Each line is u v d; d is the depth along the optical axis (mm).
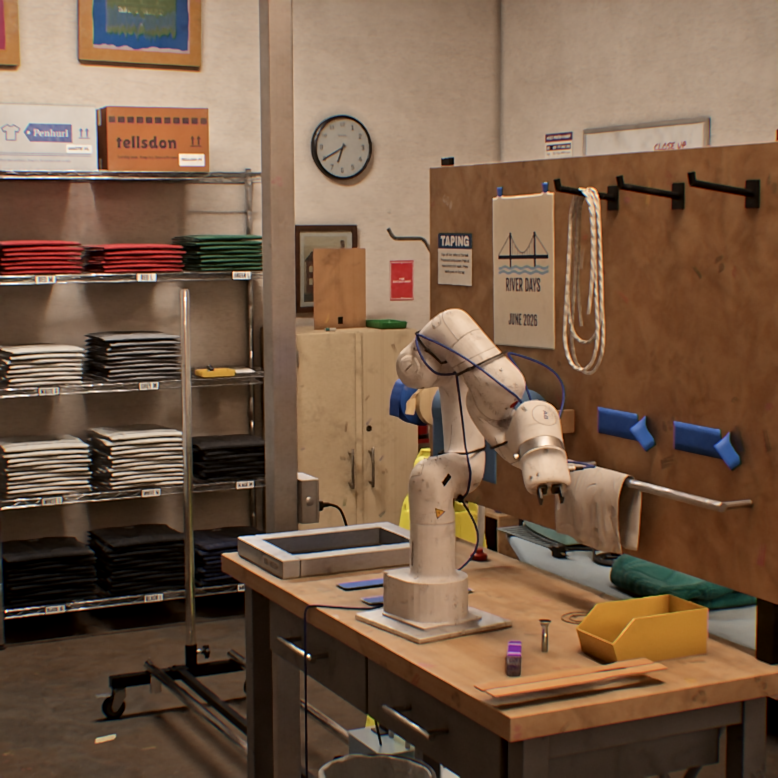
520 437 2460
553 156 6552
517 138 6817
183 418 4912
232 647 5725
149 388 5857
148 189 6253
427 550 2598
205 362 6434
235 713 4514
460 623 2608
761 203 2350
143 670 5436
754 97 5357
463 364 2520
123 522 6344
